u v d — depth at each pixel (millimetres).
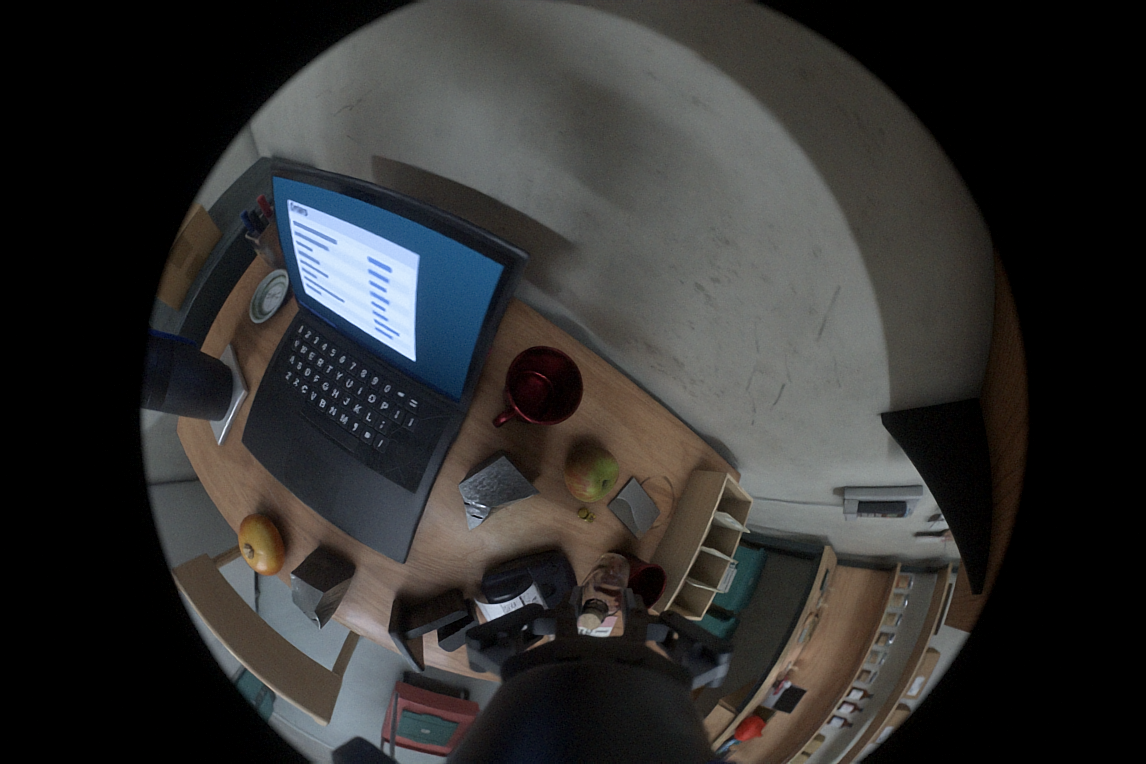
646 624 99
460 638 198
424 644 212
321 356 198
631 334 338
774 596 1122
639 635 88
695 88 54
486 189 195
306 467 177
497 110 101
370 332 191
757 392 304
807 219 99
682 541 371
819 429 281
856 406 200
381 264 123
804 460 371
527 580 260
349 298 154
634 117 93
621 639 86
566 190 177
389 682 498
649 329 312
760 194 107
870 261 82
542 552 315
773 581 1207
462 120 110
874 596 481
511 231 248
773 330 208
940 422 79
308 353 188
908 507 197
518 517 312
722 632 967
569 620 104
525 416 254
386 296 149
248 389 133
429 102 81
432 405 267
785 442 362
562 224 218
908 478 188
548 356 290
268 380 150
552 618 118
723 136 81
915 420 118
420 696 456
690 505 410
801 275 141
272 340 159
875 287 94
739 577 1086
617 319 324
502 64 53
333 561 174
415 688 487
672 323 282
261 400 142
